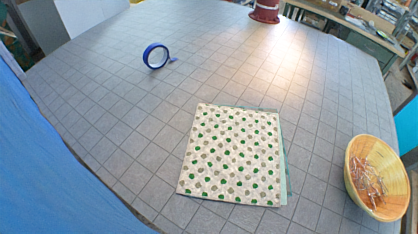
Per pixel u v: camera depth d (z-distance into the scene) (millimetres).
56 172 169
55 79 610
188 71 622
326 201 360
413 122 1000
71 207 114
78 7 1028
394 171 350
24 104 307
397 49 947
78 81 596
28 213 56
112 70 629
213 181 387
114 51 713
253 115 501
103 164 407
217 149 435
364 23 1146
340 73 668
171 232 326
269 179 390
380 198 347
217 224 338
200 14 957
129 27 862
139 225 277
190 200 368
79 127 470
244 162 416
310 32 900
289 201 365
